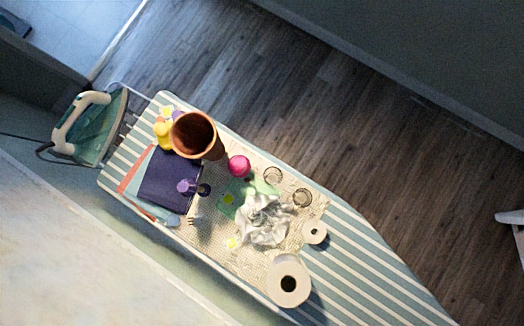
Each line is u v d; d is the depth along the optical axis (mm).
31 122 1200
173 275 689
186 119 631
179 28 1833
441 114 1660
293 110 1709
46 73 1546
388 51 1531
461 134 1636
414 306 715
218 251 758
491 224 1551
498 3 988
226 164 795
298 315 725
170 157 791
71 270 496
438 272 1527
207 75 1772
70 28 1872
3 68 1349
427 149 1632
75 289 459
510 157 1602
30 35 1879
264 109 1719
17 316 356
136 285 571
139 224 875
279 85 1738
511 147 1610
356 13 1419
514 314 1477
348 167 1639
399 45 1444
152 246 785
